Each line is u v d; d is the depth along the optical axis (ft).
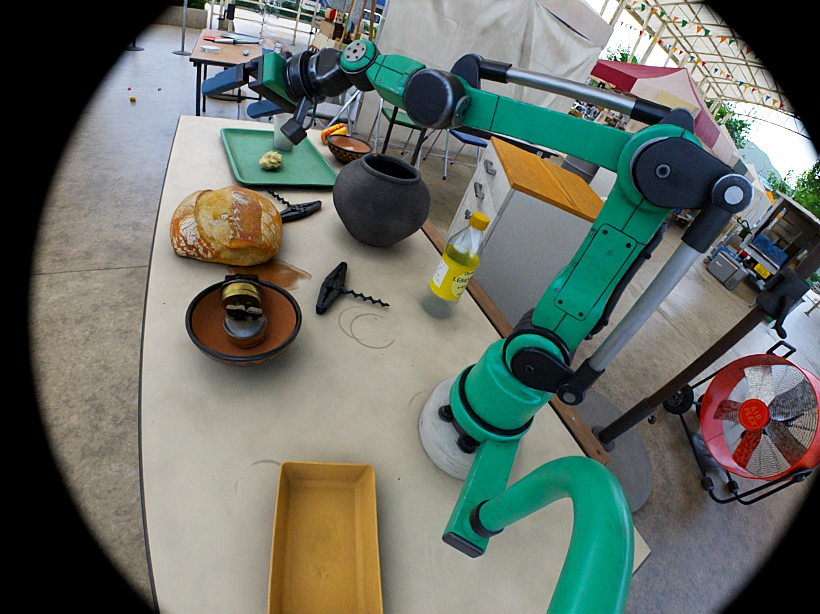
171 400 1.171
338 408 1.438
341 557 1.029
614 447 4.632
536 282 5.030
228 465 1.103
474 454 1.344
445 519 1.257
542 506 0.732
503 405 1.167
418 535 1.178
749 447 4.796
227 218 1.624
